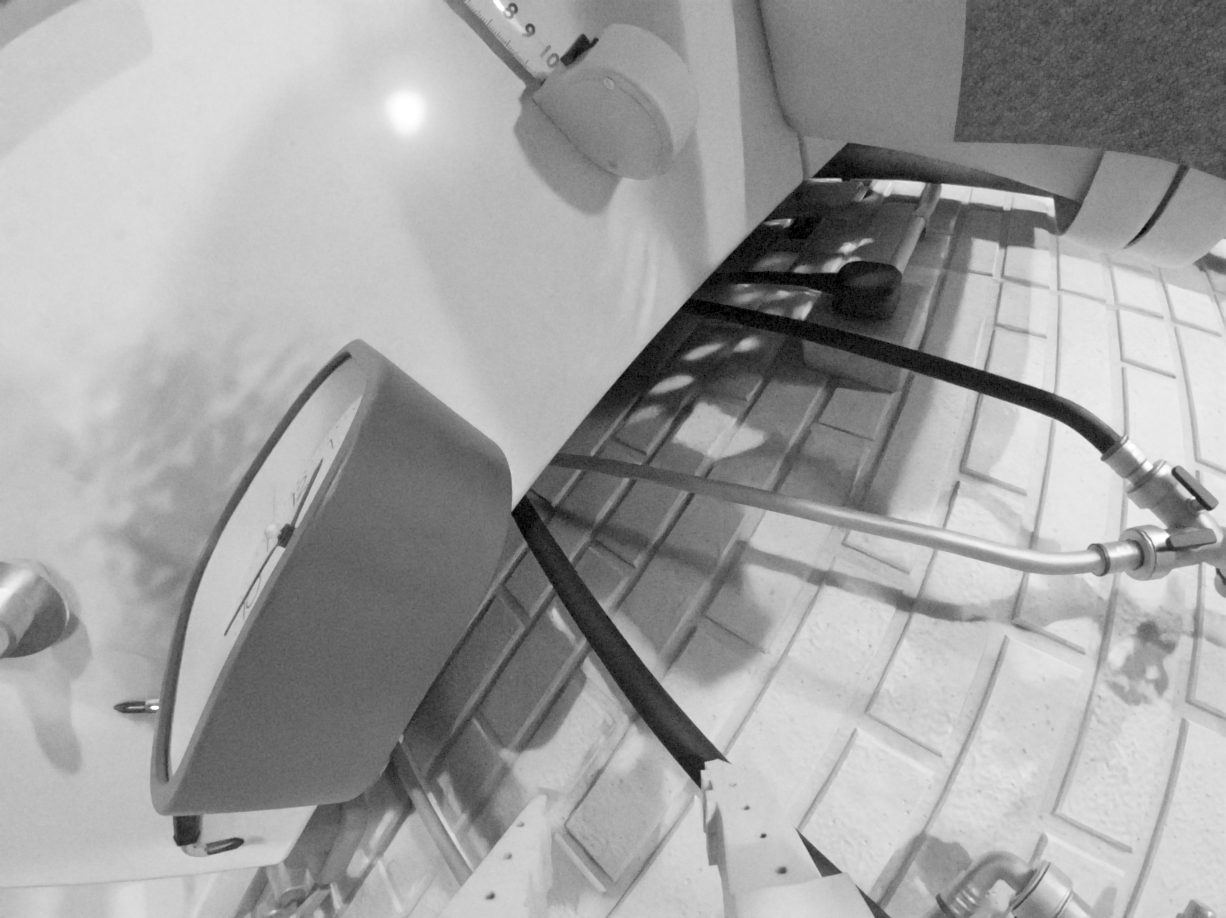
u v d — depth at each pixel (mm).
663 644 306
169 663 52
